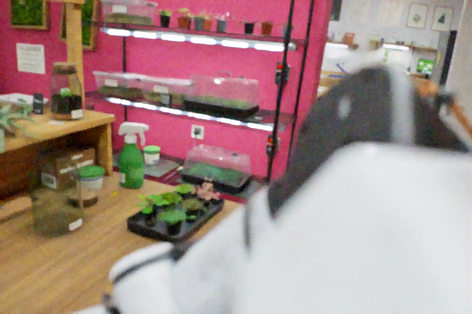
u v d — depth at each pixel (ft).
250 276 0.389
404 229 0.285
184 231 3.100
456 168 0.420
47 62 8.567
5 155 3.342
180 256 1.192
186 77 7.258
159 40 7.250
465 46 8.977
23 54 8.793
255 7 6.341
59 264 2.555
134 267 1.186
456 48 9.070
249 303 0.351
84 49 8.030
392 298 0.239
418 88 0.735
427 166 0.419
